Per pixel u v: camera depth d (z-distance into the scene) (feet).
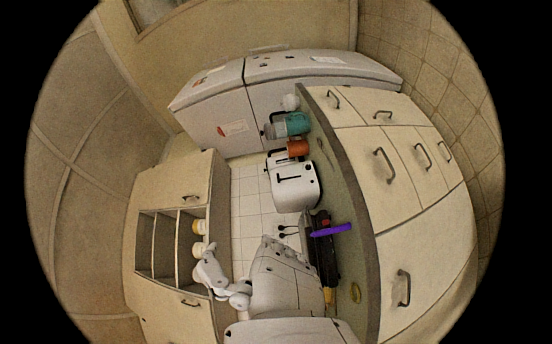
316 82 1.932
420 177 0.792
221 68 2.431
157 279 1.703
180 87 3.501
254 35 2.448
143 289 1.437
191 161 2.740
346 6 1.206
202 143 3.036
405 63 1.149
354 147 1.108
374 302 0.440
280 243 0.606
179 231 2.161
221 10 1.583
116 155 2.409
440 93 0.651
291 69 1.735
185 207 2.288
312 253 1.003
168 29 1.595
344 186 0.943
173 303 1.332
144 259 2.145
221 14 1.699
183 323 1.123
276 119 2.676
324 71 1.725
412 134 1.033
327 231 0.884
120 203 2.417
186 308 1.295
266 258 0.366
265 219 2.868
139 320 1.187
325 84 1.954
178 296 1.411
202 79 2.273
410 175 0.840
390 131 1.117
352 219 0.841
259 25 2.169
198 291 1.621
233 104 2.258
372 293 0.484
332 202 1.258
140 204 2.491
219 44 2.549
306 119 1.521
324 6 1.425
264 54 2.522
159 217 2.443
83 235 0.936
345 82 1.864
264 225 2.808
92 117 1.352
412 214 0.686
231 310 1.762
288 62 1.894
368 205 0.845
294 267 0.375
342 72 1.692
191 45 2.342
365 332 0.328
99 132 1.706
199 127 2.601
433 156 0.825
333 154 1.064
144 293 1.389
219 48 2.665
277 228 2.610
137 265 1.857
